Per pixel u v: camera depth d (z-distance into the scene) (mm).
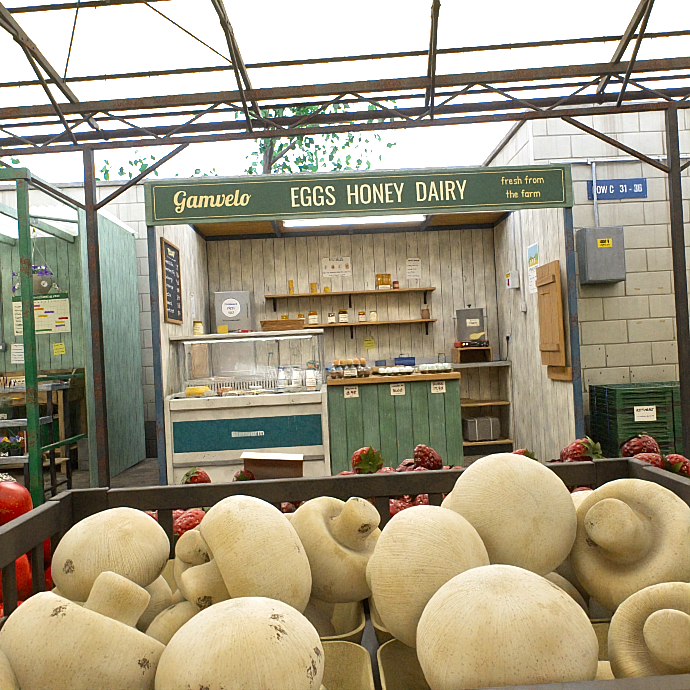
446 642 217
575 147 5460
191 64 4305
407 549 268
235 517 288
